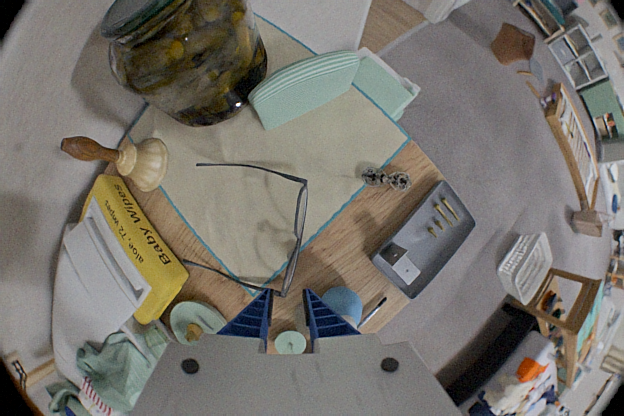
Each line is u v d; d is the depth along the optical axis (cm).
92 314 18.1
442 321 115.6
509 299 116.5
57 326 15.9
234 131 26.5
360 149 26.7
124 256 20.4
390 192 26.9
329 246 26.7
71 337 16.8
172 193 26.4
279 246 26.6
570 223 118.3
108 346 18.9
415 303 115.3
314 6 38.0
